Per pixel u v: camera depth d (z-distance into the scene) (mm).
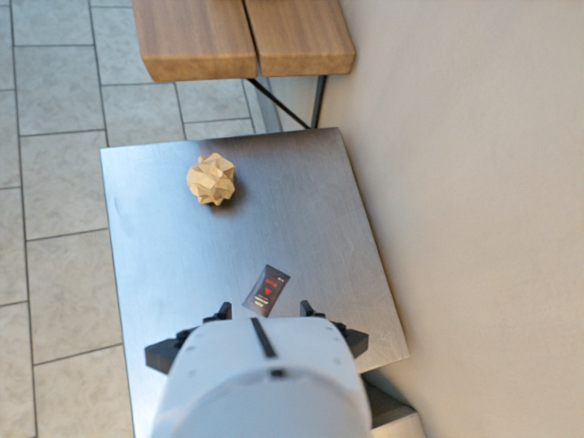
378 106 355
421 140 288
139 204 361
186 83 1527
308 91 637
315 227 400
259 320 177
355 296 387
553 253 184
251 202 391
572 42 149
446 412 363
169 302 340
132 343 322
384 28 306
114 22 1534
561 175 168
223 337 142
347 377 110
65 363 1116
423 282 346
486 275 244
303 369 90
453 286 291
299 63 361
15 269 1163
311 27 361
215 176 343
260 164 408
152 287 340
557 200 174
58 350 1123
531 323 211
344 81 437
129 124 1410
